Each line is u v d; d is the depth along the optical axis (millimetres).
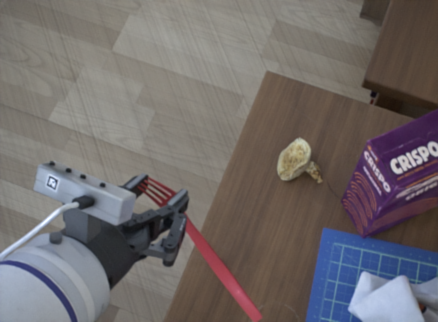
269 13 2014
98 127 1894
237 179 922
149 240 653
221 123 1891
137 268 1751
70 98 1927
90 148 1872
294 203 909
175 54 1971
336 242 886
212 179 1833
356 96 1912
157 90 1931
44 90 1938
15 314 503
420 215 899
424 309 815
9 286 519
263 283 872
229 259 884
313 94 965
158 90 1931
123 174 1843
